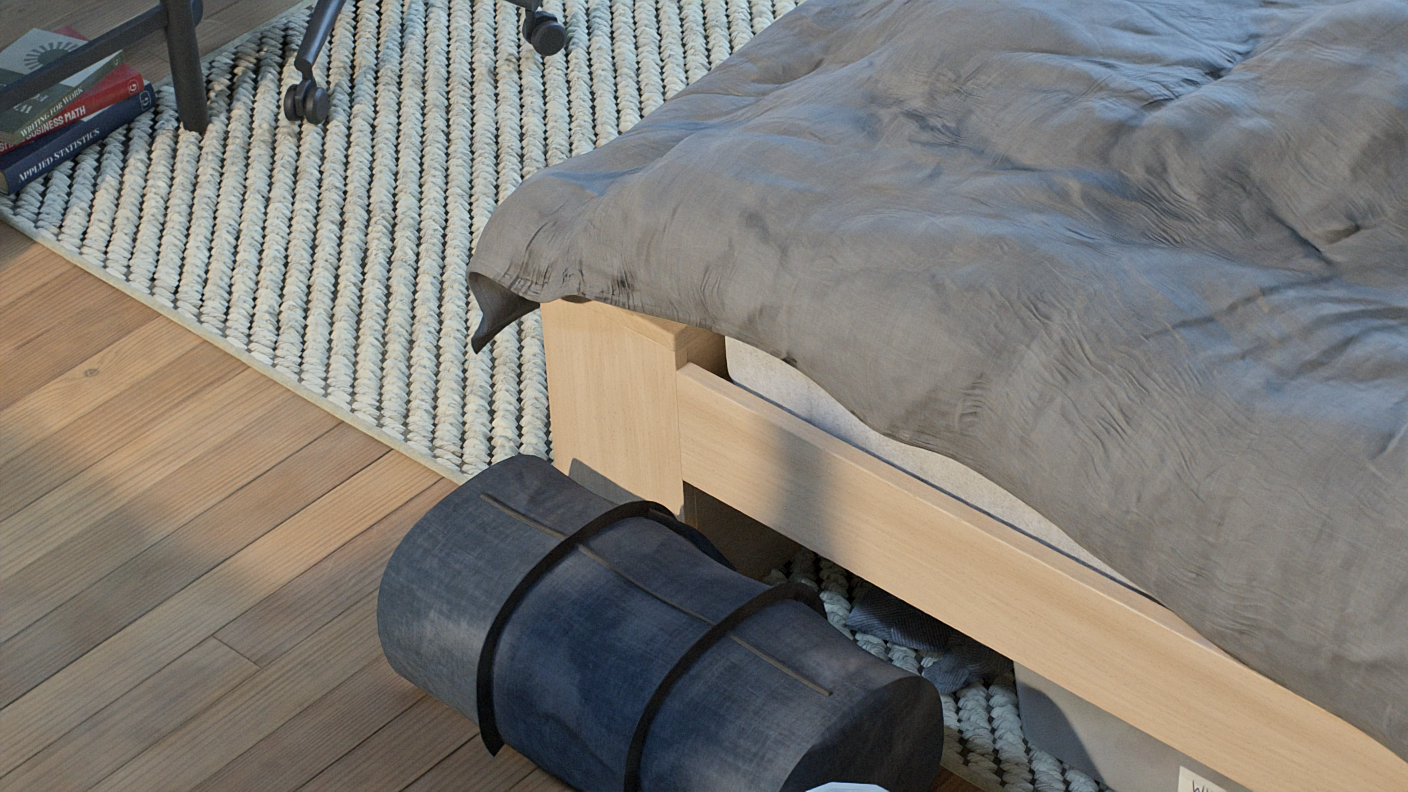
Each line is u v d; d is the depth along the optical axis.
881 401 2.927
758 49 3.483
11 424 3.776
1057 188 2.951
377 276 3.977
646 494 3.361
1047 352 2.823
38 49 4.284
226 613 3.493
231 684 3.402
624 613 3.150
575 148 4.201
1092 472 2.785
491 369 3.834
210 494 3.657
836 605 3.454
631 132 3.374
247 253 4.023
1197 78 3.063
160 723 3.359
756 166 3.055
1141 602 2.911
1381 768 2.775
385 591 3.272
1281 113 2.981
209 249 4.058
